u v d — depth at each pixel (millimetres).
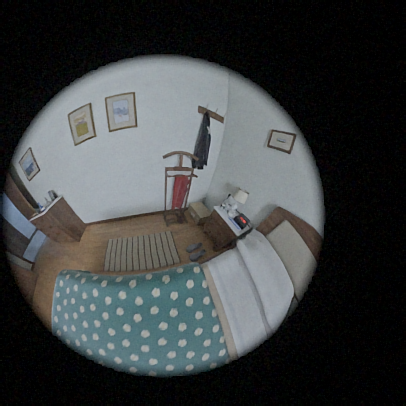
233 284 262
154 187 1100
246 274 282
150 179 996
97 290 239
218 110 335
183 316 190
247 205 635
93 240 1033
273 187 292
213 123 490
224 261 368
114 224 1312
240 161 563
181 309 219
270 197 344
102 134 435
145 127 514
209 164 951
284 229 198
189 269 372
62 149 306
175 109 388
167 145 708
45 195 482
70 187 671
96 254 870
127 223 1336
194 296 261
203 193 1370
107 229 1222
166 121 493
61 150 305
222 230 732
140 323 161
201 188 1274
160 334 122
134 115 380
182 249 1001
